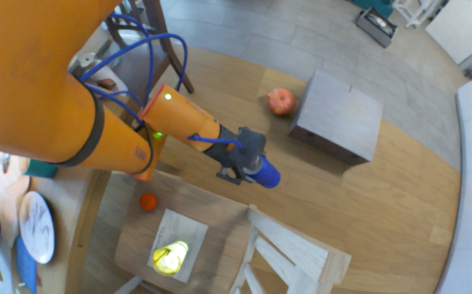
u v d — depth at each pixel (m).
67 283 0.284
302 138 1.084
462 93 1.098
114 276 0.932
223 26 1.365
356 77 1.258
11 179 0.334
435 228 0.961
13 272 0.256
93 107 0.131
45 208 0.310
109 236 0.997
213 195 0.624
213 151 0.380
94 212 0.452
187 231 0.589
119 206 1.045
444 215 0.980
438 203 1.011
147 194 0.584
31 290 0.249
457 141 1.142
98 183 0.374
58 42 0.051
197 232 0.588
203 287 0.548
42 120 0.069
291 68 1.262
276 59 1.280
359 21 1.352
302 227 1.019
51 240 0.294
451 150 1.119
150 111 0.295
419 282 0.855
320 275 0.152
